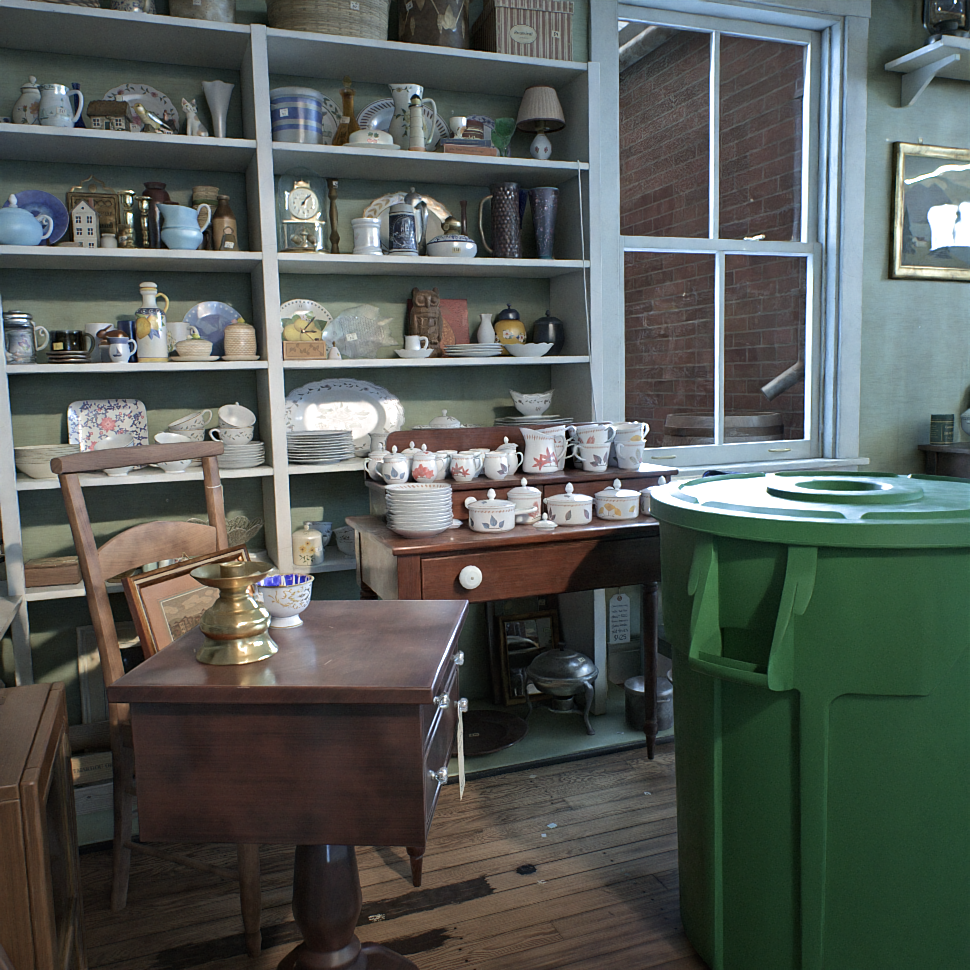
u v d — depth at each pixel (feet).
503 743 8.384
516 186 8.665
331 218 8.412
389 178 8.801
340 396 8.922
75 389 8.092
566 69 8.503
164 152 7.618
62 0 7.097
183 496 8.514
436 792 3.979
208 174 8.309
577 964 5.443
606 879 6.353
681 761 5.478
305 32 7.590
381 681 3.552
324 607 4.742
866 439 11.377
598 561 6.512
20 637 7.257
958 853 4.649
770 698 4.735
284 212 8.582
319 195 8.682
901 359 11.449
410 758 3.573
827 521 4.372
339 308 8.859
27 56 7.701
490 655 9.607
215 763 3.641
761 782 4.837
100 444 7.612
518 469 7.761
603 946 5.608
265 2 7.981
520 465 7.762
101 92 7.929
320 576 9.059
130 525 8.372
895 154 11.036
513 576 6.283
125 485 8.322
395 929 5.834
